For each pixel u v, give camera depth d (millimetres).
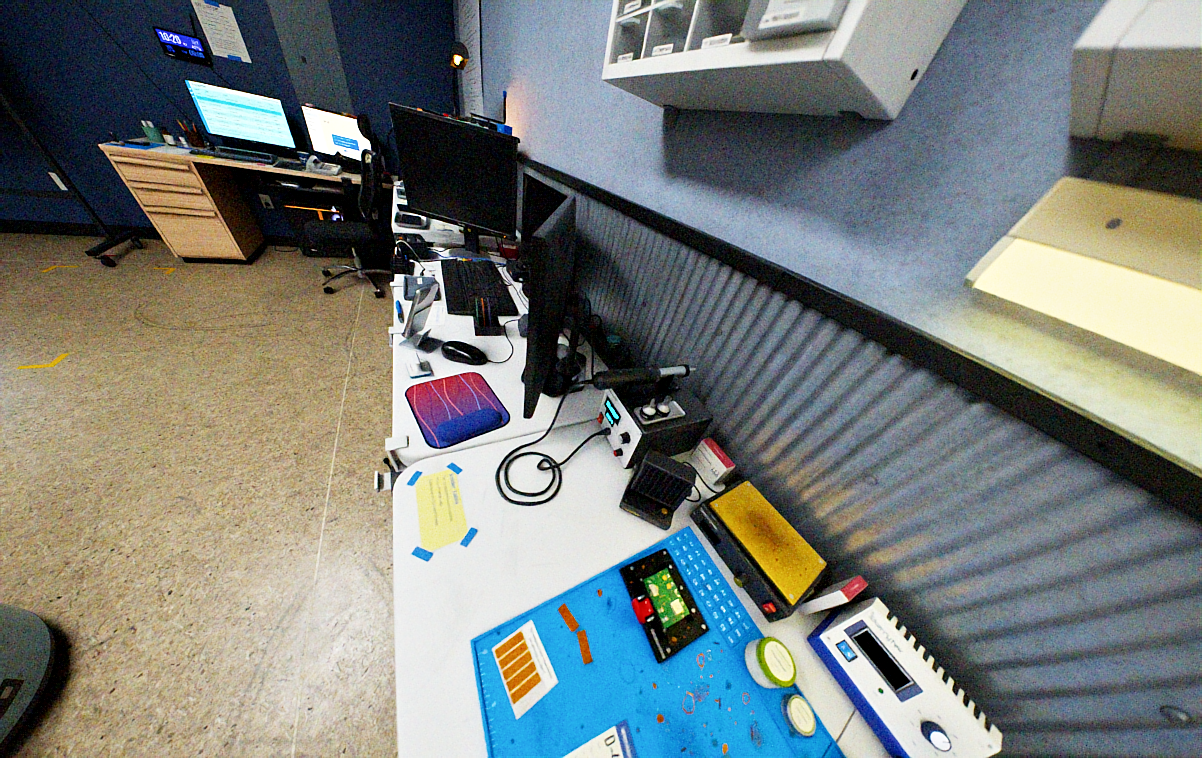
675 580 402
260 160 2065
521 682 303
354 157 2429
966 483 312
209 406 1343
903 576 374
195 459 1152
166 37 1782
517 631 336
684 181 608
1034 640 279
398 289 897
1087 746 250
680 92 476
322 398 1534
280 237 2710
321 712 749
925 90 300
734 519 452
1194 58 125
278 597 905
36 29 1562
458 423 532
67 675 673
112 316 1608
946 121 292
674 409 542
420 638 314
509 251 1334
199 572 899
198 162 1923
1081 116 201
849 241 385
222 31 1882
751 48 305
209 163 1900
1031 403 257
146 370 1402
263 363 1618
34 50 1599
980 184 280
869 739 325
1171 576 207
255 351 1671
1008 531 290
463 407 585
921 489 346
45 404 1154
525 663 315
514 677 305
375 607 947
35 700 609
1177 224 171
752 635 386
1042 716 275
